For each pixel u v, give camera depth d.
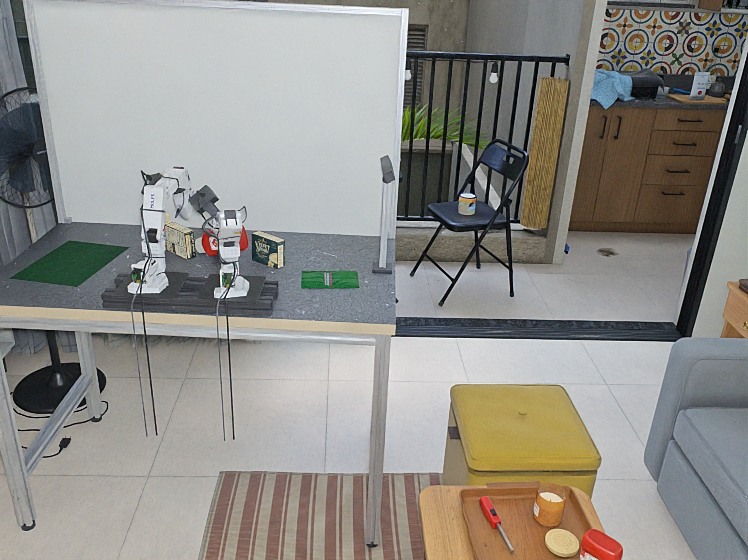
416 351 3.252
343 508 2.308
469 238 4.157
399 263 4.166
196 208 1.892
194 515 2.264
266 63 2.139
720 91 4.600
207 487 2.383
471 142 4.516
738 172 3.068
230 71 2.152
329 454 2.564
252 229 2.374
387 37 2.096
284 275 2.058
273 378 3.002
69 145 2.268
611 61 4.737
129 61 2.149
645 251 4.494
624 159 4.497
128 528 2.203
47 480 2.383
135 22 2.099
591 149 4.461
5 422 1.999
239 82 2.166
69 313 1.828
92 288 1.932
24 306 1.823
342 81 2.155
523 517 1.733
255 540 2.169
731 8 4.422
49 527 2.194
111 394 2.849
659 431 2.325
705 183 4.586
